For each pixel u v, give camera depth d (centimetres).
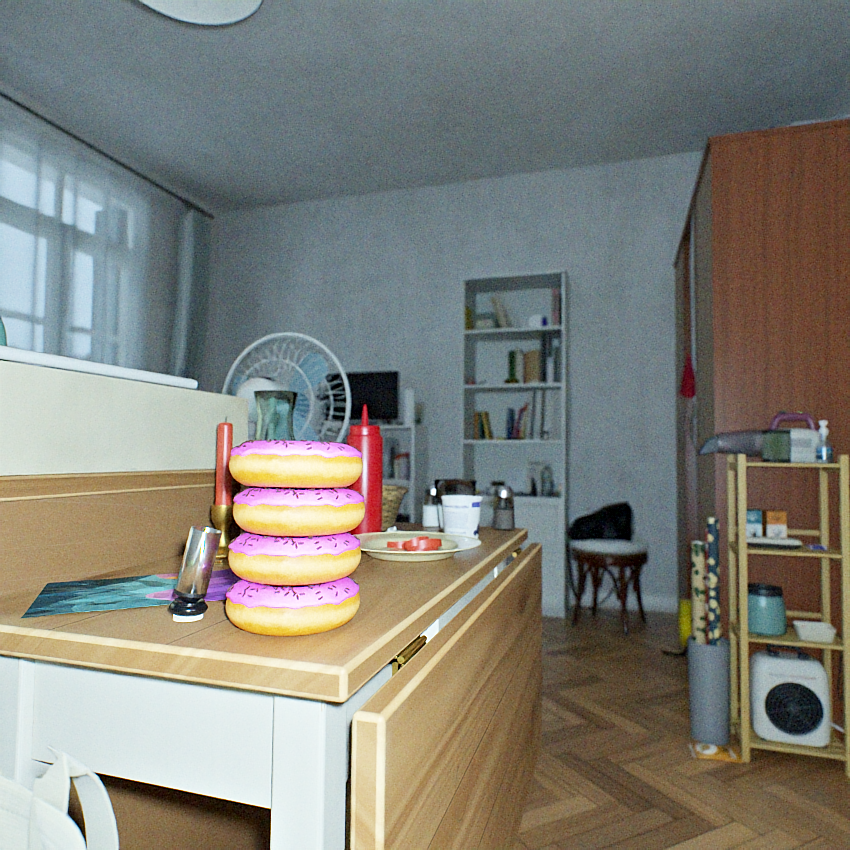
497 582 78.4
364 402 388.1
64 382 68.3
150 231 386.3
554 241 378.0
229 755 46.8
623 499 358.8
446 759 51.6
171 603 49.7
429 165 375.7
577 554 315.6
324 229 426.1
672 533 350.1
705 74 283.8
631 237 364.4
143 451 79.5
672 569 349.2
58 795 31.8
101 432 73.1
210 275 415.2
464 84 293.2
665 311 356.8
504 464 377.9
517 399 377.4
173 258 406.0
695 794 160.5
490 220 390.8
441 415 394.4
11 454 62.4
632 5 240.8
